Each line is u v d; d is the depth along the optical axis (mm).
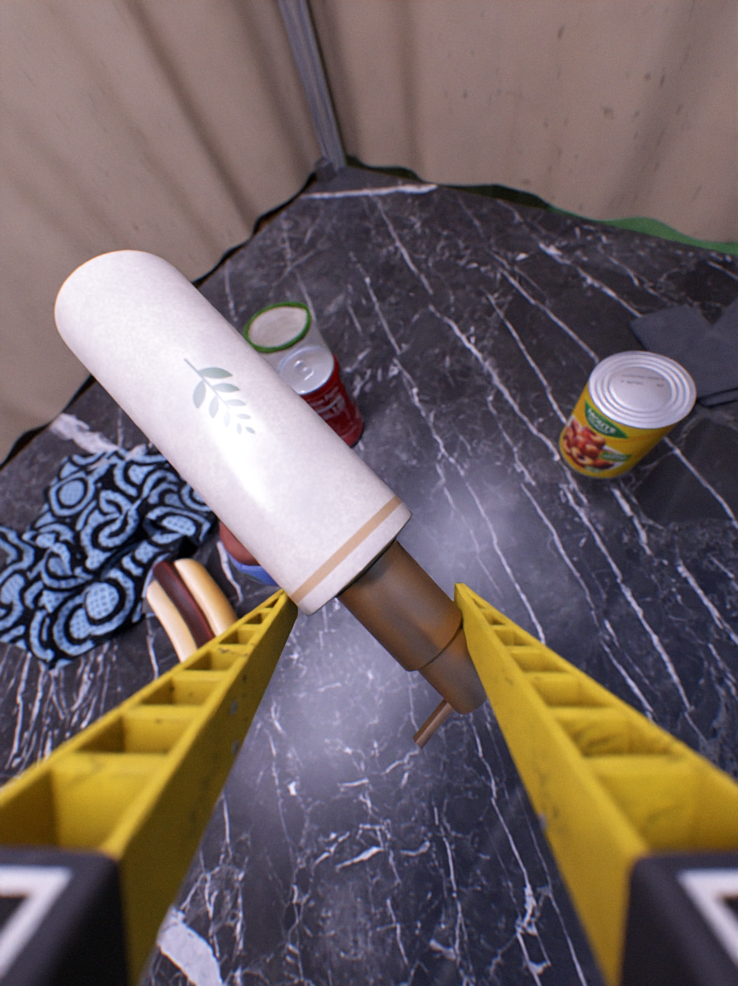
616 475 358
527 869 262
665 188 456
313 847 294
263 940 276
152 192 540
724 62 350
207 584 372
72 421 573
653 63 365
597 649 308
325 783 310
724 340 385
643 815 58
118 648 400
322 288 575
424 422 436
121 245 556
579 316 451
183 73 510
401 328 505
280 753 326
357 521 116
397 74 549
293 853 295
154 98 485
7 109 408
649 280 451
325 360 355
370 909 271
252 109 580
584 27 384
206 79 529
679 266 450
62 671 403
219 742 74
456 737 304
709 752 267
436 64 488
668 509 341
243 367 127
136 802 52
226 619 350
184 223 592
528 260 507
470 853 273
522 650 96
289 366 362
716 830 55
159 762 59
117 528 391
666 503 343
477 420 422
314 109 628
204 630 348
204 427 117
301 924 276
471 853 272
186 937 287
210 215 622
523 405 417
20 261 467
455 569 360
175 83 497
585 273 476
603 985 232
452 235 562
